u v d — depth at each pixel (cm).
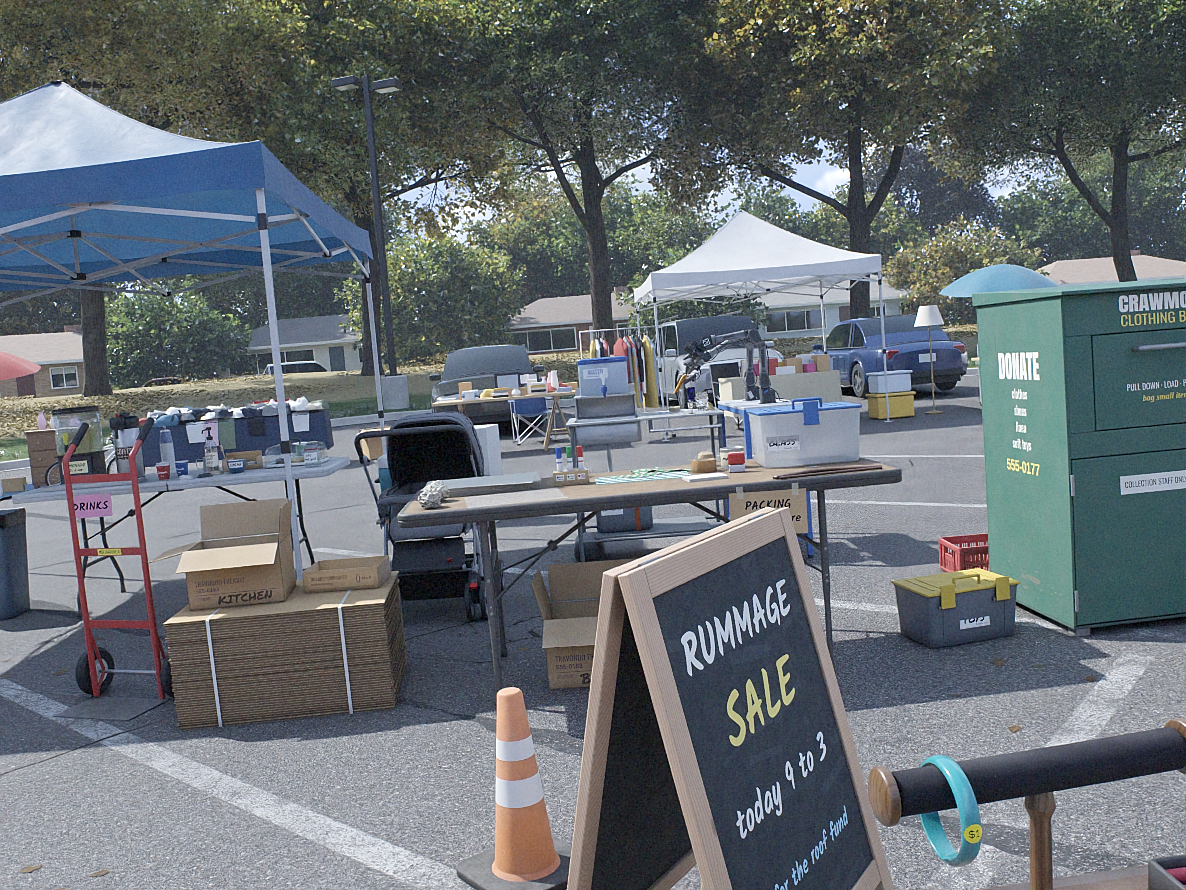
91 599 615.5
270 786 304.8
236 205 691.1
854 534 624.0
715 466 398.3
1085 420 373.7
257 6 2677.9
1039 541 401.9
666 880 193.6
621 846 175.5
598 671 155.2
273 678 363.9
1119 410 374.2
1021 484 413.3
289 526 402.3
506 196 3477.3
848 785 191.2
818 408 389.2
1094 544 377.7
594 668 155.6
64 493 556.8
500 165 3589.3
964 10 3073.4
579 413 636.9
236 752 335.7
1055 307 373.7
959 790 66.8
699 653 161.0
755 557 183.9
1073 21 3031.7
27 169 458.0
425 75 3063.5
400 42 2994.8
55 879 252.4
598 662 155.0
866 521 664.4
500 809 235.4
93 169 438.0
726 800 156.7
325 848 260.9
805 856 171.8
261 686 363.8
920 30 2620.5
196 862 257.6
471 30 3017.5
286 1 2874.2
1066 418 373.2
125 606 587.0
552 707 356.8
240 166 441.4
